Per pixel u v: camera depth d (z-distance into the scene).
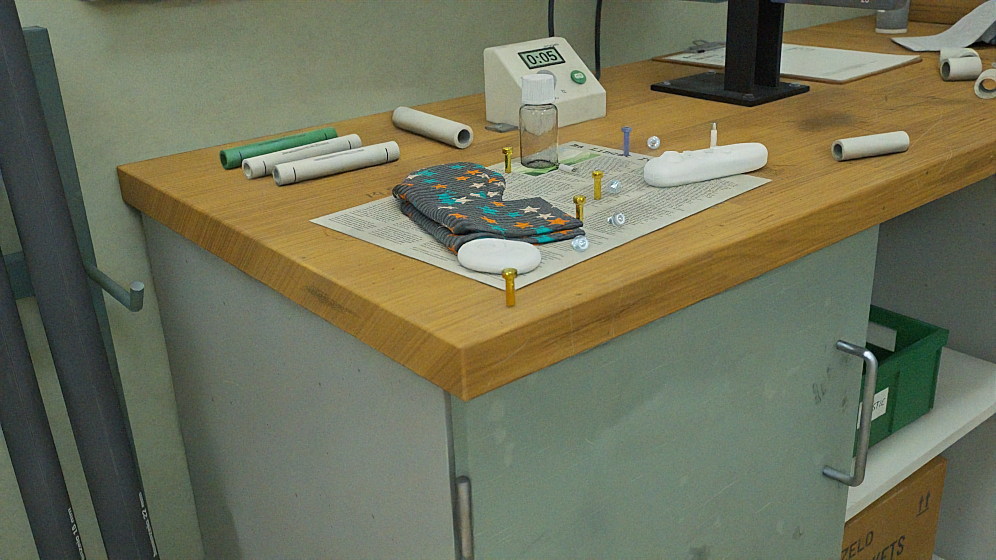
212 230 0.851
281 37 1.100
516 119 1.091
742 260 0.749
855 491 1.124
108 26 0.978
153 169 0.994
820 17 1.754
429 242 0.754
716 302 0.774
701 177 0.868
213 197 0.894
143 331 1.090
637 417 0.748
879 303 1.518
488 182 0.882
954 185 0.946
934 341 1.219
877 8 1.047
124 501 0.926
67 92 0.970
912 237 1.445
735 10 1.165
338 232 0.788
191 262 0.950
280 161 0.955
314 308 0.731
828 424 0.952
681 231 0.759
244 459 0.986
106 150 1.010
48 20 0.941
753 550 0.924
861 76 1.279
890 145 0.929
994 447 1.434
